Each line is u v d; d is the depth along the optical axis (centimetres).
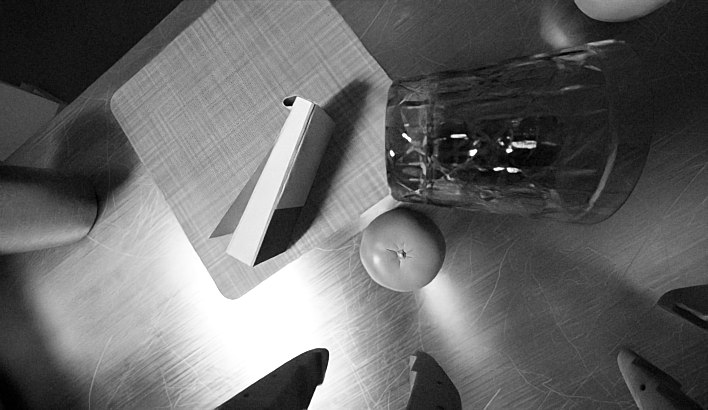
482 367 18.7
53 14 143.1
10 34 147.9
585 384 17.6
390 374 19.9
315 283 21.0
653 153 17.2
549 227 18.1
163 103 23.7
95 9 138.4
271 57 21.9
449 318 19.2
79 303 25.1
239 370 22.1
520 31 18.7
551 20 18.4
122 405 24.0
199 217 22.8
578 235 17.8
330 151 20.8
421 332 19.5
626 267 17.3
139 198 24.2
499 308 18.6
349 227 20.7
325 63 21.1
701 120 16.8
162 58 23.8
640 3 15.3
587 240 17.7
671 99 17.1
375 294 20.2
